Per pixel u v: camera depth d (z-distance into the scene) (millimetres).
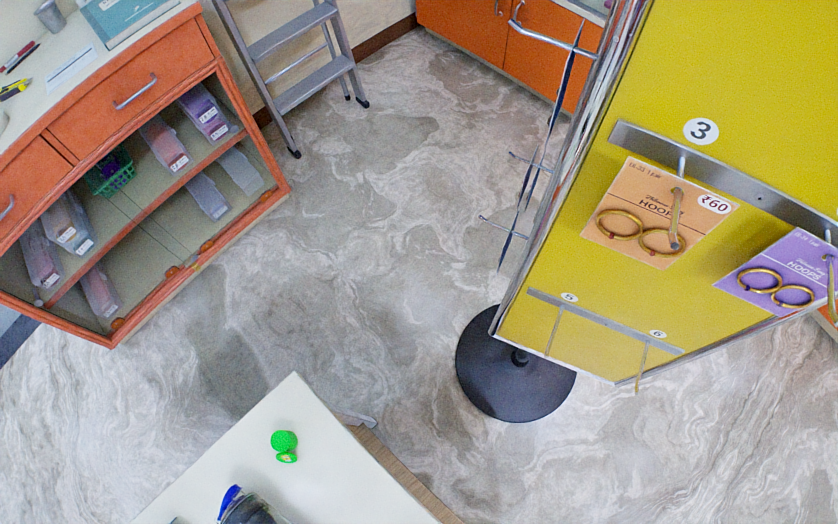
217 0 1050
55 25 786
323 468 508
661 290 364
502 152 1644
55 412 1244
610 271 378
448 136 1686
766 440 1130
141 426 1233
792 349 1253
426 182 1594
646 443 1170
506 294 531
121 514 1102
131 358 1336
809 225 207
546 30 1411
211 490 494
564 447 1184
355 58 1872
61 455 1176
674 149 222
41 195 764
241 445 520
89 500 1114
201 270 1466
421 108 1757
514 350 1263
